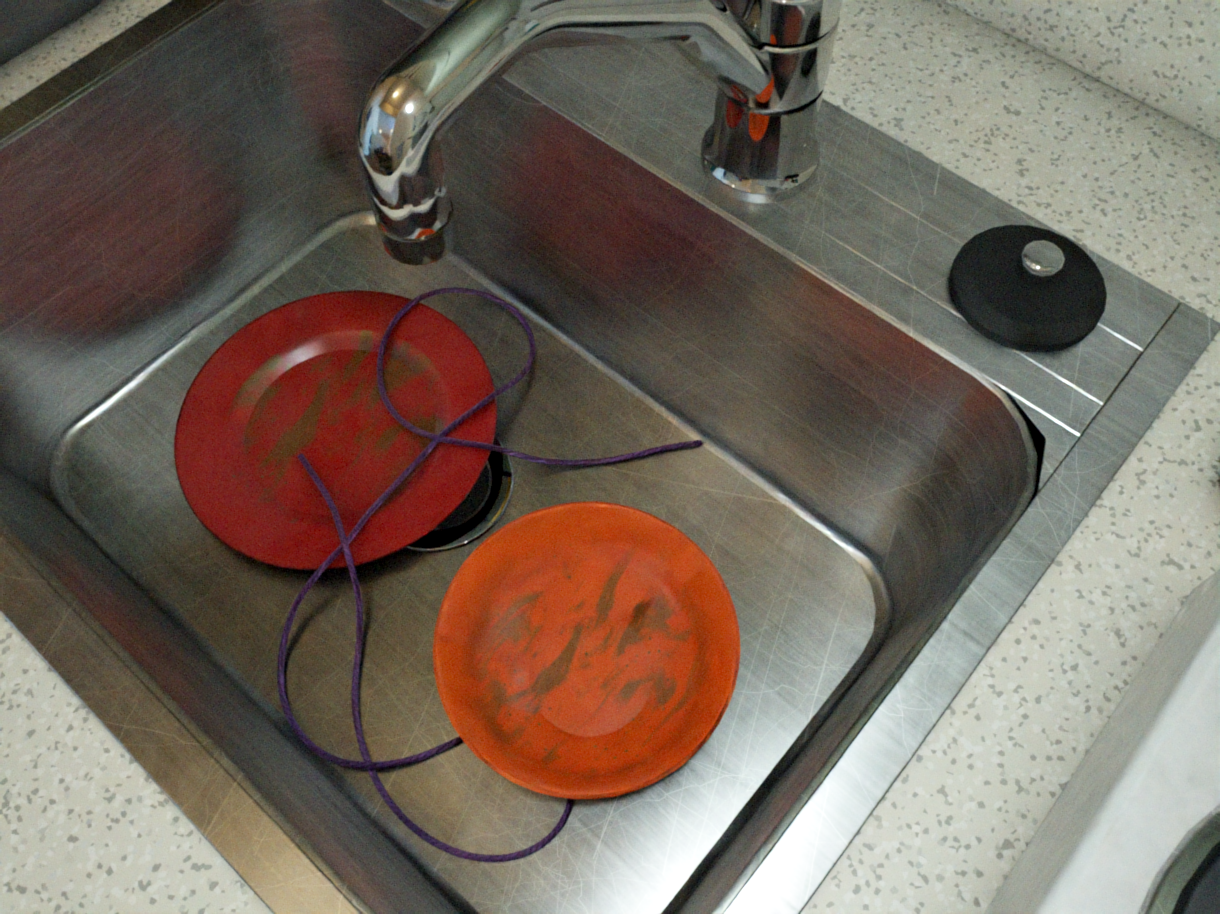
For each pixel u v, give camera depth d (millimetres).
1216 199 497
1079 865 288
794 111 506
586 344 672
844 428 540
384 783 548
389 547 595
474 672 539
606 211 557
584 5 309
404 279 706
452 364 656
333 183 703
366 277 707
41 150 537
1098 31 516
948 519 511
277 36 607
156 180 600
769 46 424
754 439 608
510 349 677
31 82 545
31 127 527
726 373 582
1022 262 449
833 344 501
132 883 358
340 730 561
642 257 563
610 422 650
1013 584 403
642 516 546
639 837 533
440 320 670
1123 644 394
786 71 433
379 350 663
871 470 548
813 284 482
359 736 556
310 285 704
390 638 585
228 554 611
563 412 654
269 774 416
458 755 554
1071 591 404
